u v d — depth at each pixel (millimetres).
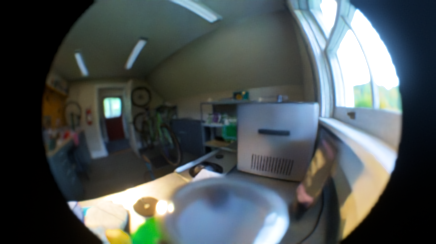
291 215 149
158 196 244
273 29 800
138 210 153
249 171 380
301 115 261
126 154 2099
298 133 271
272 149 323
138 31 734
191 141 2221
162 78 2356
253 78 1534
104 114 2706
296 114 270
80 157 760
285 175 299
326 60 329
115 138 3113
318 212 115
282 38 849
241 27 920
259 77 1474
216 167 434
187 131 2241
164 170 1688
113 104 3033
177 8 562
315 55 370
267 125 326
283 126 296
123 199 173
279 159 311
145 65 1836
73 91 834
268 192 141
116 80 1979
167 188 294
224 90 2006
